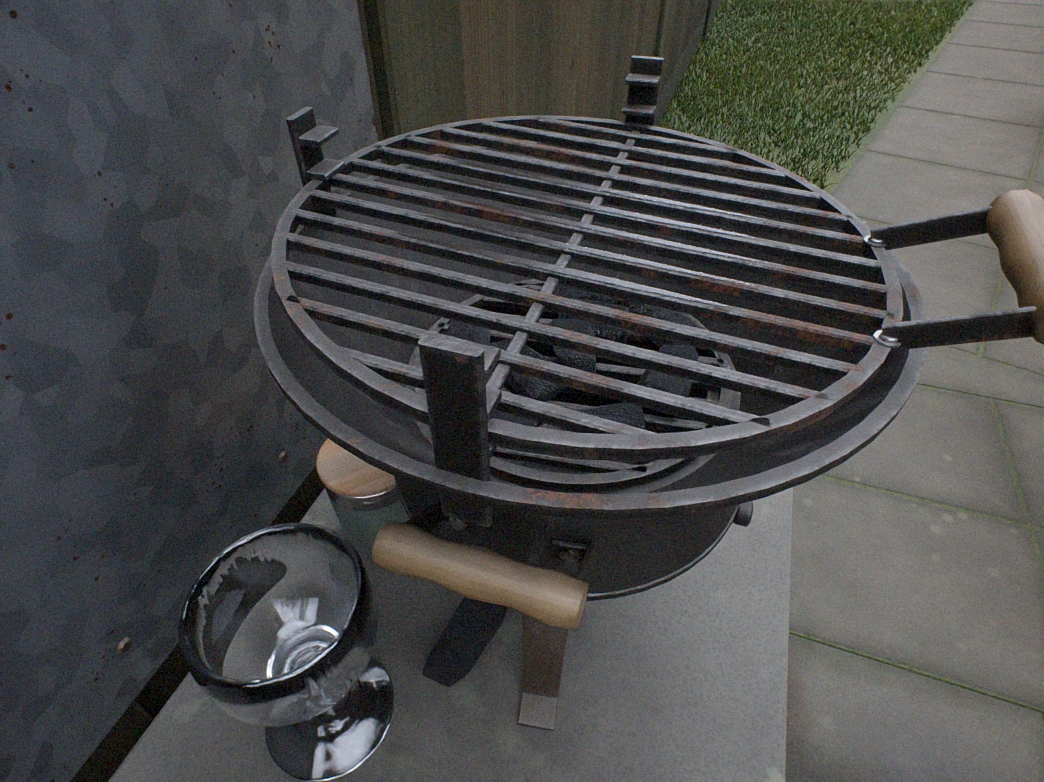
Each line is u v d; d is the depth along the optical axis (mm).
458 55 785
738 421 245
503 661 514
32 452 351
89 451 385
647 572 375
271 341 308
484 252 326
